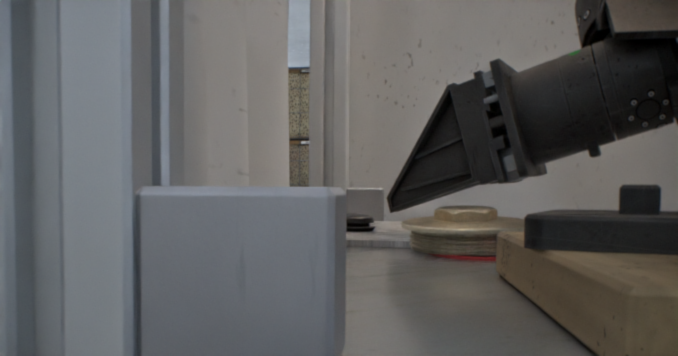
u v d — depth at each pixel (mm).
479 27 824
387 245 487
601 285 165
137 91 149
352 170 845
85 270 148
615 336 154
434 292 279
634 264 190
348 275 331
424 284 302
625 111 475
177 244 147
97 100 145
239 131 522
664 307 145
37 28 156
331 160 803
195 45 369
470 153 516
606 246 225
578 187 807
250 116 630
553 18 807
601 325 164
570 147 501
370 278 321
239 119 522
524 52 817
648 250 220
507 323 215
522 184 827
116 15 144
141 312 149
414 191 557
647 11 471
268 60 641
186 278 147
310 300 144
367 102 847
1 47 148
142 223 148
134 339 150
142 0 152
